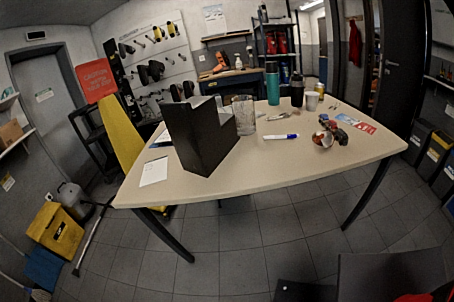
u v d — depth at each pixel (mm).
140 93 2287
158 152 647
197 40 1950
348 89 2110
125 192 470
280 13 1632
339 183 1095
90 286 700
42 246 782
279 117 667
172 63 2000
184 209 1270
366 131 454
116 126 827
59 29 1006
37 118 1086
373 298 108
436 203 442
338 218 862
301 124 598
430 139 571
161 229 607
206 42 1961
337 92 2299
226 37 1868
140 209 499
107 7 1329
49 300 463
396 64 592
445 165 391
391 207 715
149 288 737
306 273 658
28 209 756
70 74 1447
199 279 775
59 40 1073
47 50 981
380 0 363
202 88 1945
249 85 2373
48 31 842
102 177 1971
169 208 1210
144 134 2454
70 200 1101
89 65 629
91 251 977
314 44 3894
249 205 1177
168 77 2157
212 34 1897
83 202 1205
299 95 706
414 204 600
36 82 996
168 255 939
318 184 1159
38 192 926
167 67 2063
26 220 698
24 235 619
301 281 630
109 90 802
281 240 881
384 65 675
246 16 1711
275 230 952
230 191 396
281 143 518
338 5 1338
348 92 2134
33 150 924
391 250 495
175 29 1549
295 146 487
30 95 939
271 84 749
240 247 913
